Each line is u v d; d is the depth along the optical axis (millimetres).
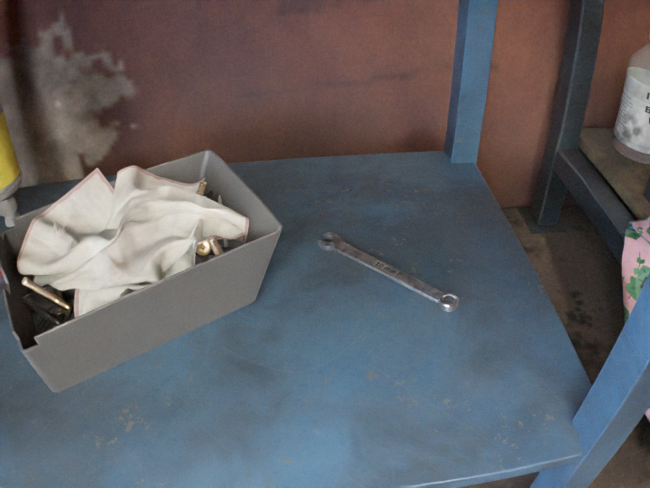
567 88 731
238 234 491
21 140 742
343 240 568
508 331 471
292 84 750
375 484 365
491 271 531
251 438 394
